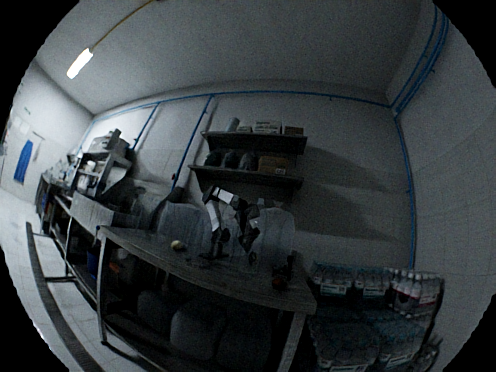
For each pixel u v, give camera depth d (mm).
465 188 424
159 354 424
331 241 1016
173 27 1040
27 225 665
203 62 1536
